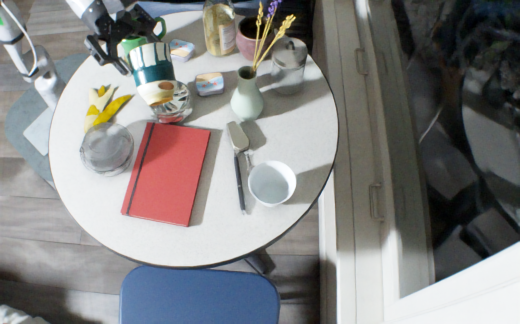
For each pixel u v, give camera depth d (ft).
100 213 2.737
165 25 3.143
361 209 3.517
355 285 3.255
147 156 2.868
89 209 2.746
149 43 2.559
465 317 1.326
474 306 1.272
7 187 5.380
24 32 3.138
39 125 4.636
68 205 2.754
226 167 2.889
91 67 3.240
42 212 5.245
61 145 2.944
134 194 2.752
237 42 3.098
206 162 2.902
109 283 4.895
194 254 2.639
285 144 2.967
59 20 6.689
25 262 4.951
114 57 2.323
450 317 1.449
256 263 4.934
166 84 2.369
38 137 4.569
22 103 4.807
